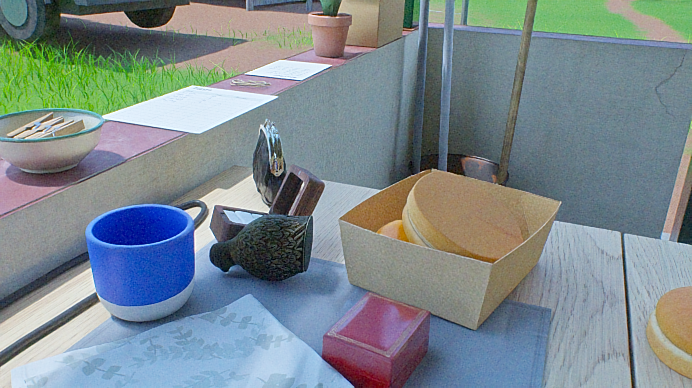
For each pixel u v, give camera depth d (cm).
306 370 43.1
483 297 47.9
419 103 163.0
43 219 55.7
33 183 58.2
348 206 73.1
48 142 56.8
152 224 53.1
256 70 109.1
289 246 52.7
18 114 64.0
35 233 55.1
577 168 172.6
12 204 53.6
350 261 54.6
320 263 59.5
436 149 185.2
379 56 140.9
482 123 177.6
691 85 155.5
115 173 63.6
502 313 52.6
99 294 48.5
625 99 162.0
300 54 126.7
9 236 52.5
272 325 48.0
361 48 136.6
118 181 64.3
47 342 47.1
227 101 88.2
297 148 106.0
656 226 170.4
